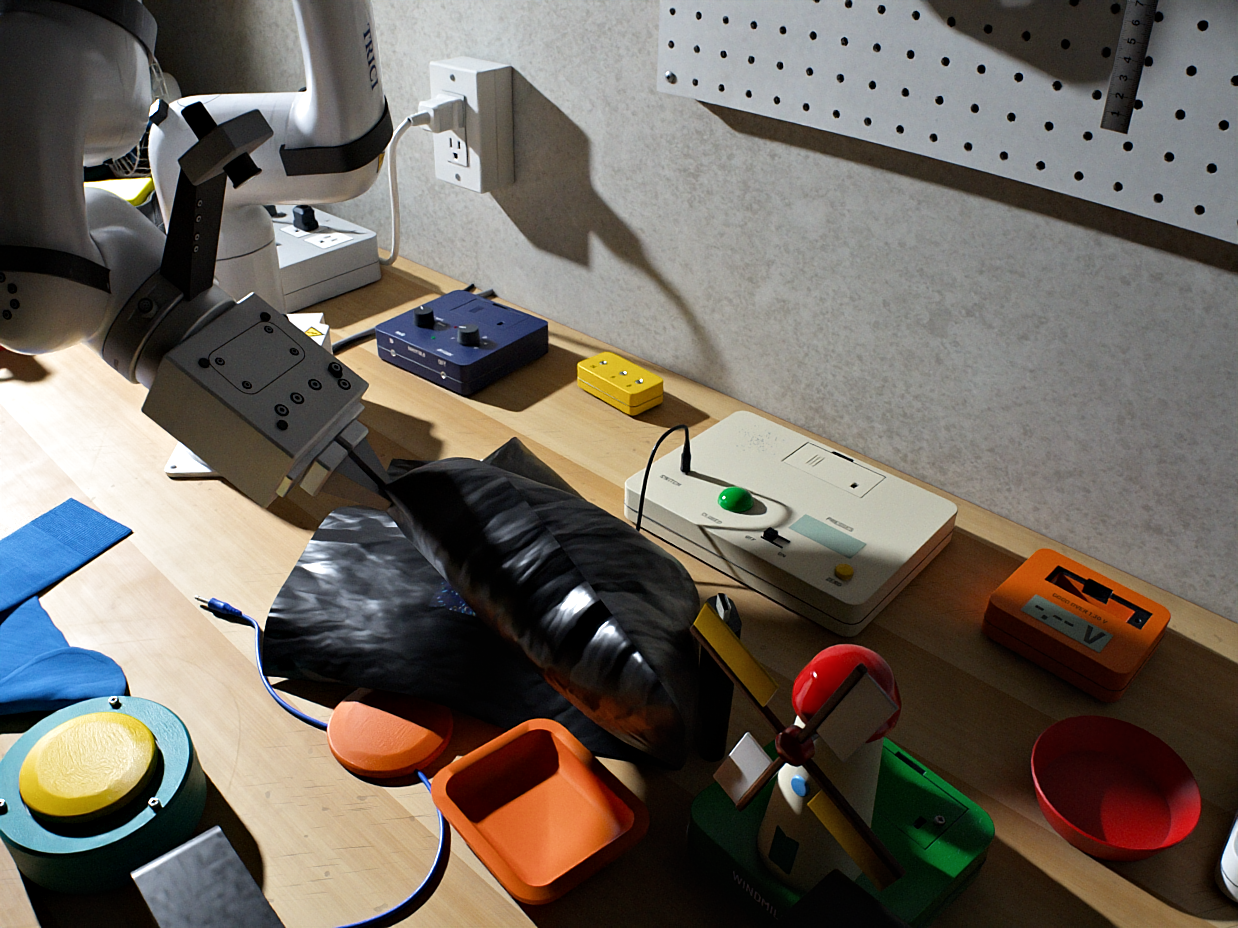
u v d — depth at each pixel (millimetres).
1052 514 730
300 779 541
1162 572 685
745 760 433
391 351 932
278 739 565
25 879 476
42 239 461
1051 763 554
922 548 680
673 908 482
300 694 595
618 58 833
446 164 975
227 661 615
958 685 611
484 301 988
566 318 1015
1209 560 656
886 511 710
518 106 938
